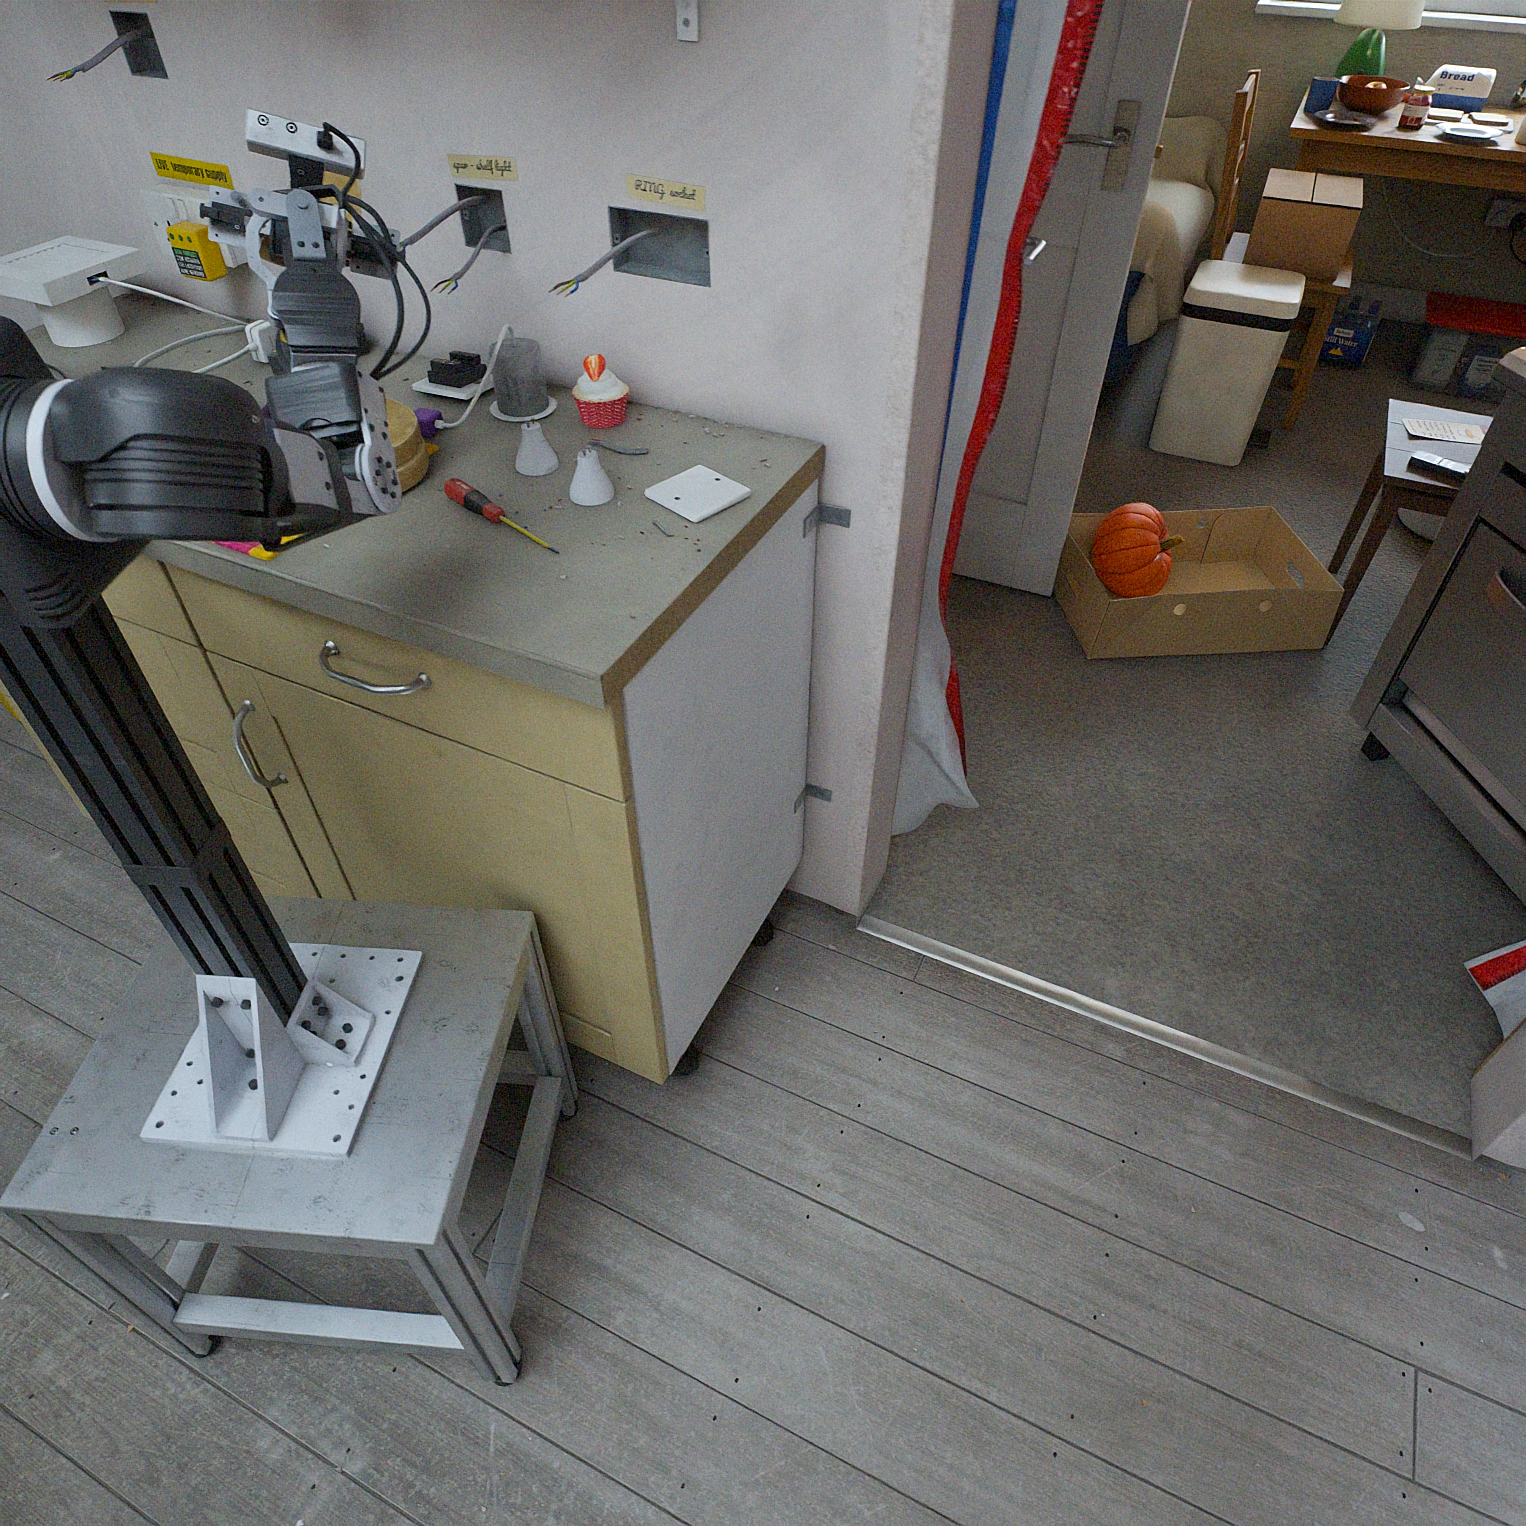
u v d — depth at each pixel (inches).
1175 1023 66.12
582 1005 54.86
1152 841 77.69
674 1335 52.63
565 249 47.82
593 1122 61.19
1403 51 137.01
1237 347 112.62
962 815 79.67
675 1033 55.44
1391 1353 51.94
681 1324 53.02
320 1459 48.60
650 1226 56.70
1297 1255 55.50
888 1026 65.98
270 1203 39.04
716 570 41.35
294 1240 39.02
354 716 45.83
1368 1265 55.09
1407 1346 52.16
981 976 68.79
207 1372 51.26
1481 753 69.87
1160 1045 64.96
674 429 49.07
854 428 47.09
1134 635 92.70
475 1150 42.57
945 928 71.70
